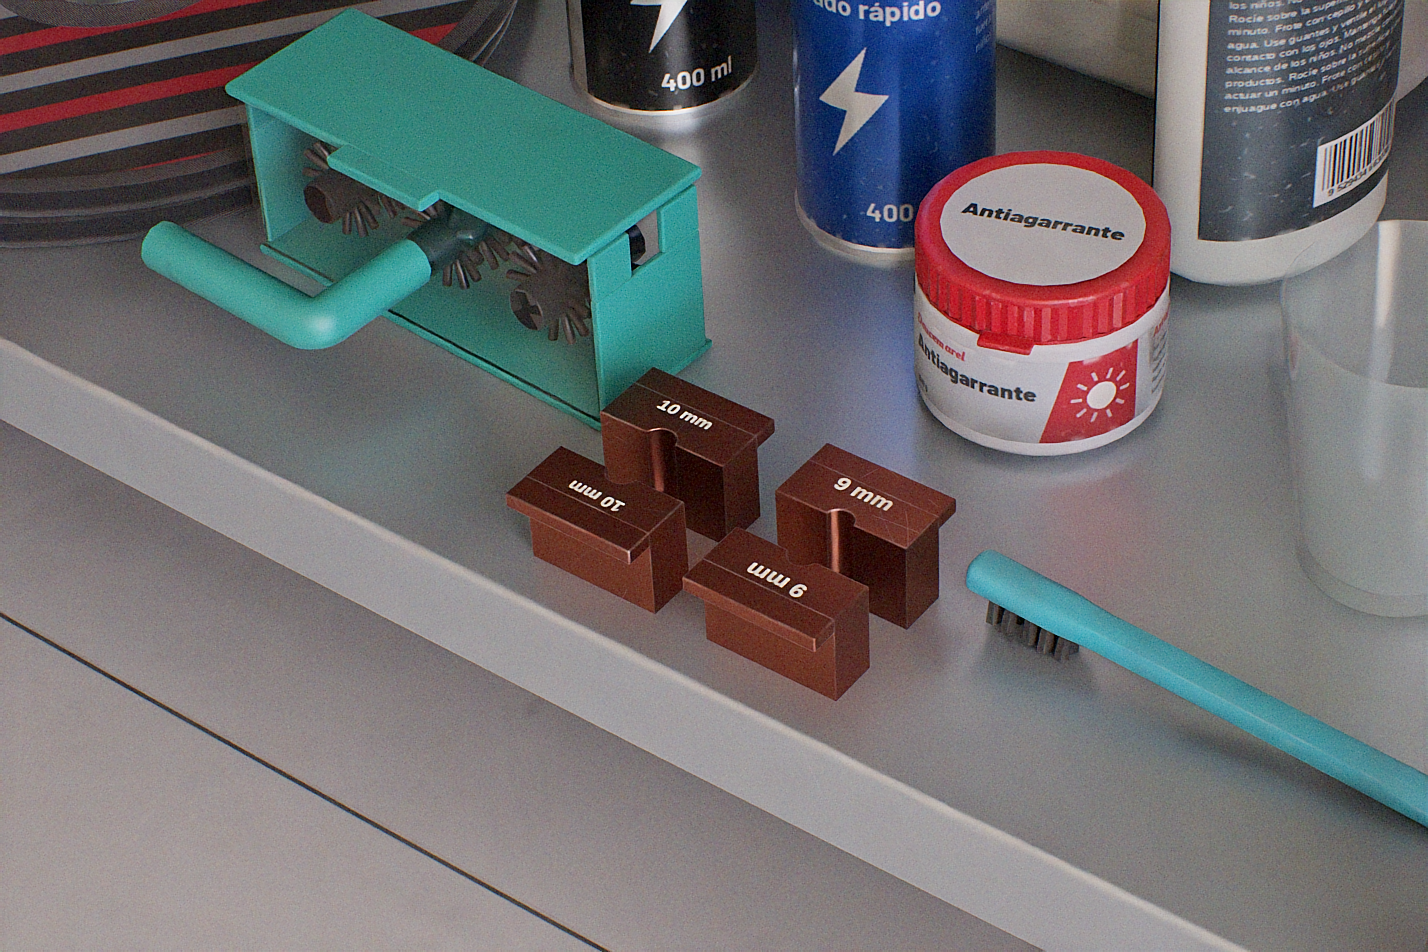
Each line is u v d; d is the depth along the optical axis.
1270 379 0.996
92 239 1.075
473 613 0.955
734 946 1.154
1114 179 0.976
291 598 1.303
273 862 1.195
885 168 1.029
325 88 1.019
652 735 0.932
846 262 1.050
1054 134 1.099
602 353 0.976
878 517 0.911
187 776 1.230
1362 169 1.018
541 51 1.152
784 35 1.152
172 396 1.015
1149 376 0.968
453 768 1.227
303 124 1.006
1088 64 1.105
